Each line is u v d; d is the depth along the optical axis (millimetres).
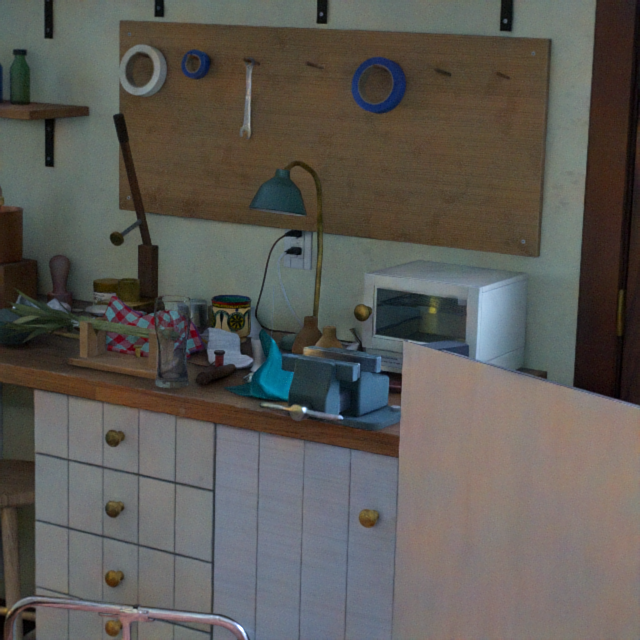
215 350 3256
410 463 1411
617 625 1232
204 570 3130
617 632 1233
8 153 3990
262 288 3561
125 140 3564
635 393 3248
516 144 3272
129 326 3231
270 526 3033
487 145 3305
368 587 2942
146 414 3144
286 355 2830
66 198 3918
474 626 1364
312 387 2782
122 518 3215
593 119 3186
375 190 3454
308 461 2967
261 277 3663
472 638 1367
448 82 3328
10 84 3953
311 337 3271
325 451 2945
